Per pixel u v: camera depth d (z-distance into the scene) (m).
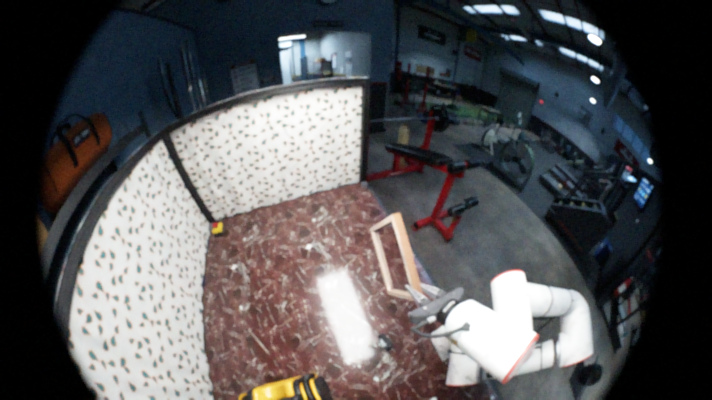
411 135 4.253
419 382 0.503
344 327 0.698
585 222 1.356
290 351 0.609
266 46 2.083
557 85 4.288
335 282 0.851
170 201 0.646
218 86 2.191
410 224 2.233
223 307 0.709
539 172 3.581
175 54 0.957
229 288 0.787
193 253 0.786
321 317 0.728
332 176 1.269
